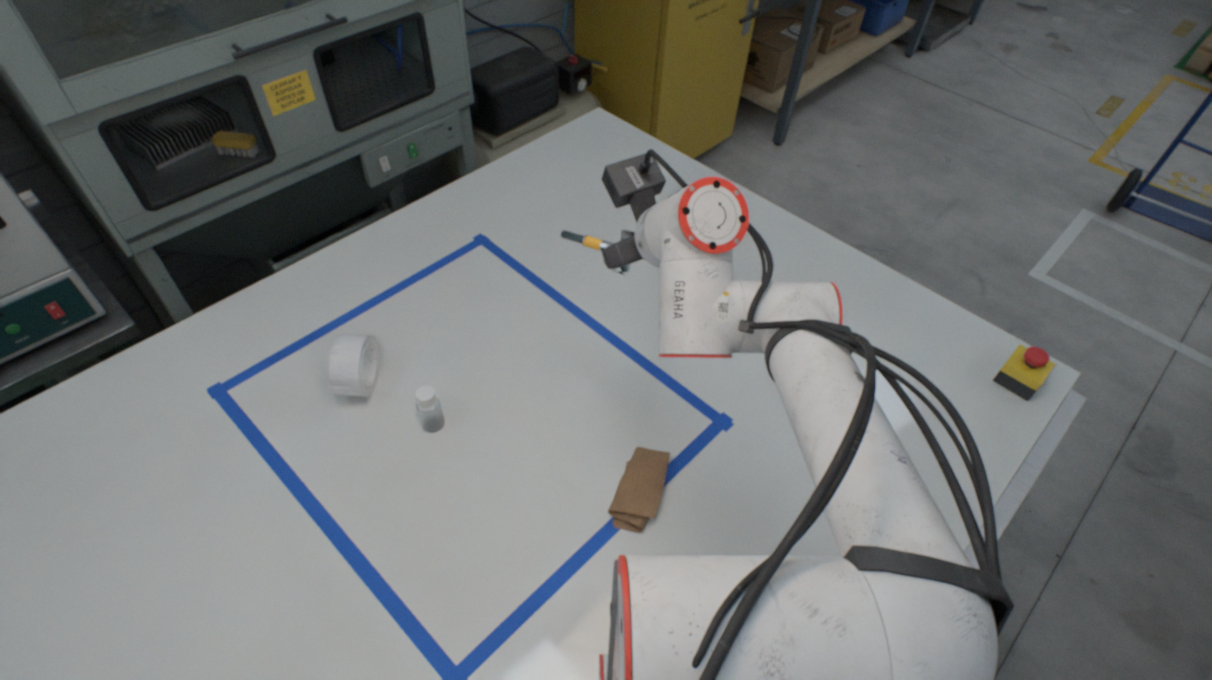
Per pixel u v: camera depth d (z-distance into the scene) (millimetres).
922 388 1279
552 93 2486
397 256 1465
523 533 1064
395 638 956
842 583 389
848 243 2841
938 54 3965
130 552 1024
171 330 1308
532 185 1644
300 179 1598
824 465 532
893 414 1238
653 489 1103
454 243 1498
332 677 921
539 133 2546
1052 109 3603
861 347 610
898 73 3802
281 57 1412
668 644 360
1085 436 2246
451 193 1613
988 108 3588
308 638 953
